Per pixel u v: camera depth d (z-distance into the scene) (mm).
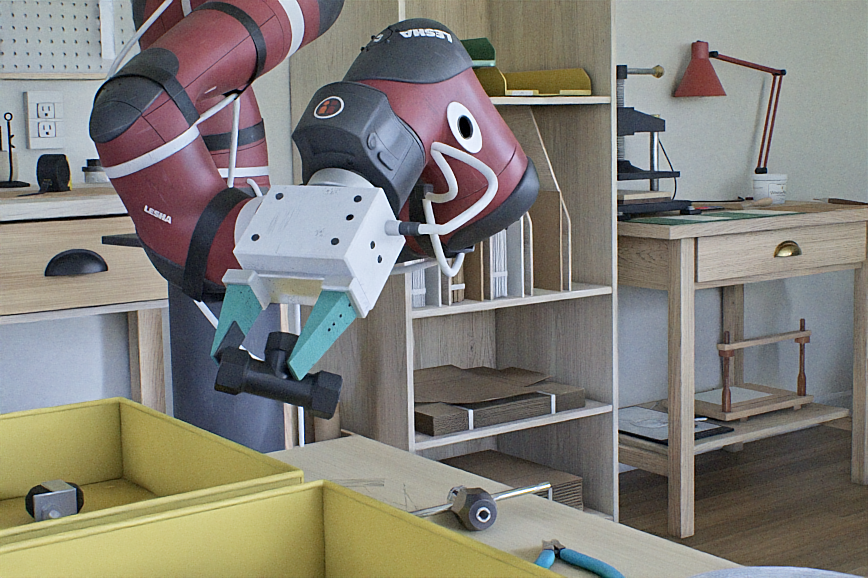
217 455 930
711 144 3853
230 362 856
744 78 3915
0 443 1016
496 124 1059
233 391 865
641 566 850
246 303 911
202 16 1422
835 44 4155
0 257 1998
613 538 908
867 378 3519
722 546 3072
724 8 3839
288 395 866
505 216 1084
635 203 3258
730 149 3903
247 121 1776
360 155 938
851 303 4311
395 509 746
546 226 2982
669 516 3158
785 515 3299
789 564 2940
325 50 2856
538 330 3260
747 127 3940
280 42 1496
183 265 1330
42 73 2637
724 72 3861
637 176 3240
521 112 3060
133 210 1325
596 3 2993
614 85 2980
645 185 3706
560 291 2961
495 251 2865
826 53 4132
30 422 1028
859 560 2957
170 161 1300
